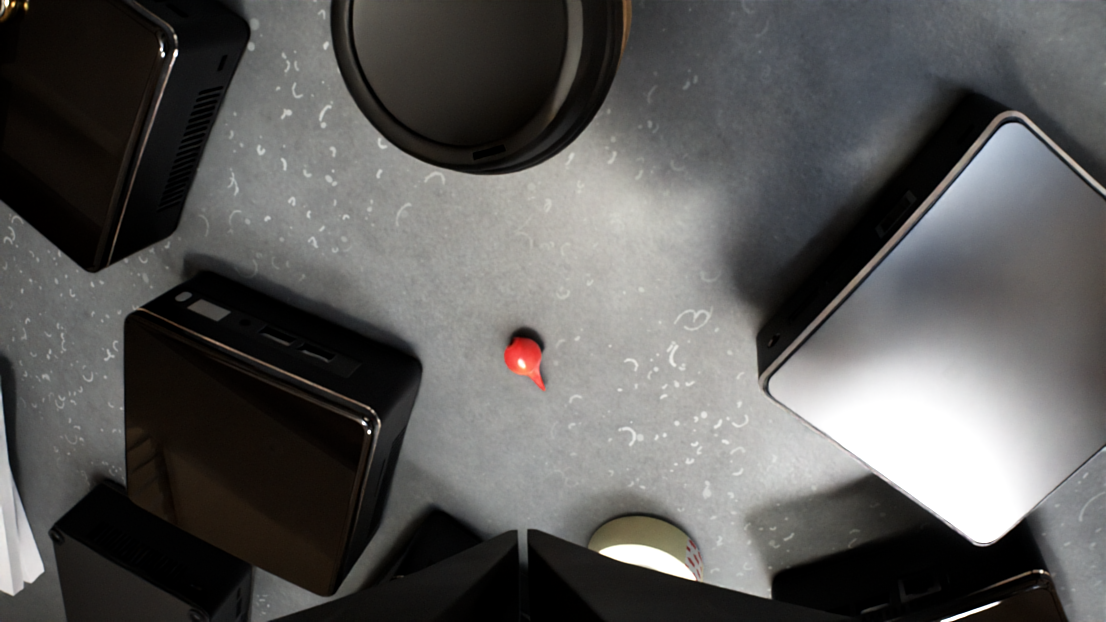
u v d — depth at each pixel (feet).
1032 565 0.780
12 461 1.404
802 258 0.834
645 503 1.041
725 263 0.858
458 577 0.298
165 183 0.911
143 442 0.998
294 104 0.902
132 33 0.728
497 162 0.500
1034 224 0.639
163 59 0.738
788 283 0.851
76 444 1.309
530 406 1.016
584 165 0.847
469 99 0.493
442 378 1.031
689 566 1.001
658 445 0.993
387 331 1.018
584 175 0.853
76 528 1.196
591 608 0.235
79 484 1.364
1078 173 0.608
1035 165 0.616
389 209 0.934
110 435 1.267
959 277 0.679
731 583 1.068
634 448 1.005
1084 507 0.877
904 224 0.676
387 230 0.948
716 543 1.042
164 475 1.017
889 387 0.745
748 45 0.750
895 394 0.747
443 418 1.062
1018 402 0.716
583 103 0.493
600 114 0.818
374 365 0.973
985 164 0.629
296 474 0.948
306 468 0.938
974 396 0.726
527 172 0.868
